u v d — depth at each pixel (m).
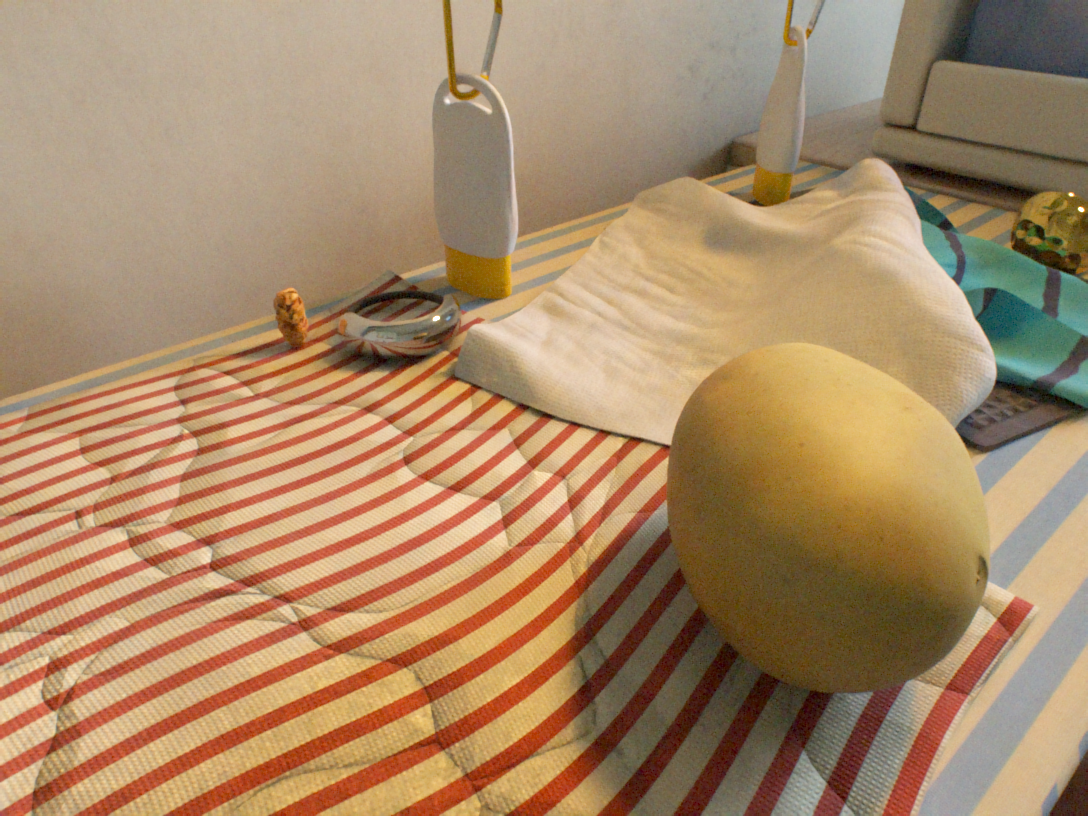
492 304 0.371
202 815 0.162
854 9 0.679
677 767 0.171
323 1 0.377
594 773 0.170
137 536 0.233
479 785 0.167
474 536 0.233
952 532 0.156
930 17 0.497
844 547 0.153
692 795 0.165
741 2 0.578
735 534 0.164
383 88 0.417
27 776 0.169
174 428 0.281
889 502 0.156
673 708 0.183
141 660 0.195
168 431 0.280
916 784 0.166
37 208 0.334
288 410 0.291
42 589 0.215
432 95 0.438
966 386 0.262
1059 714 0.183
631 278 0.392
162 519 0.240
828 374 0.187
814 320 0.297
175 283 0.387
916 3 0.500
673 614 0.208
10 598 0.213
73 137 0.332
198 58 0.351
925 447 0.167
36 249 0.340
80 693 0.187
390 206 0.450
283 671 0.192
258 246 0.407
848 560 0.152
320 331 0.343
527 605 0.210
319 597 0.213
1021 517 0.242
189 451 0.270
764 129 0.468
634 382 0.303
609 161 0.555
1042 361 0.313
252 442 0.274
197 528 0.236
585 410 0.285
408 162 0.446
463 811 0.163
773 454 0.167
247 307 0.418
